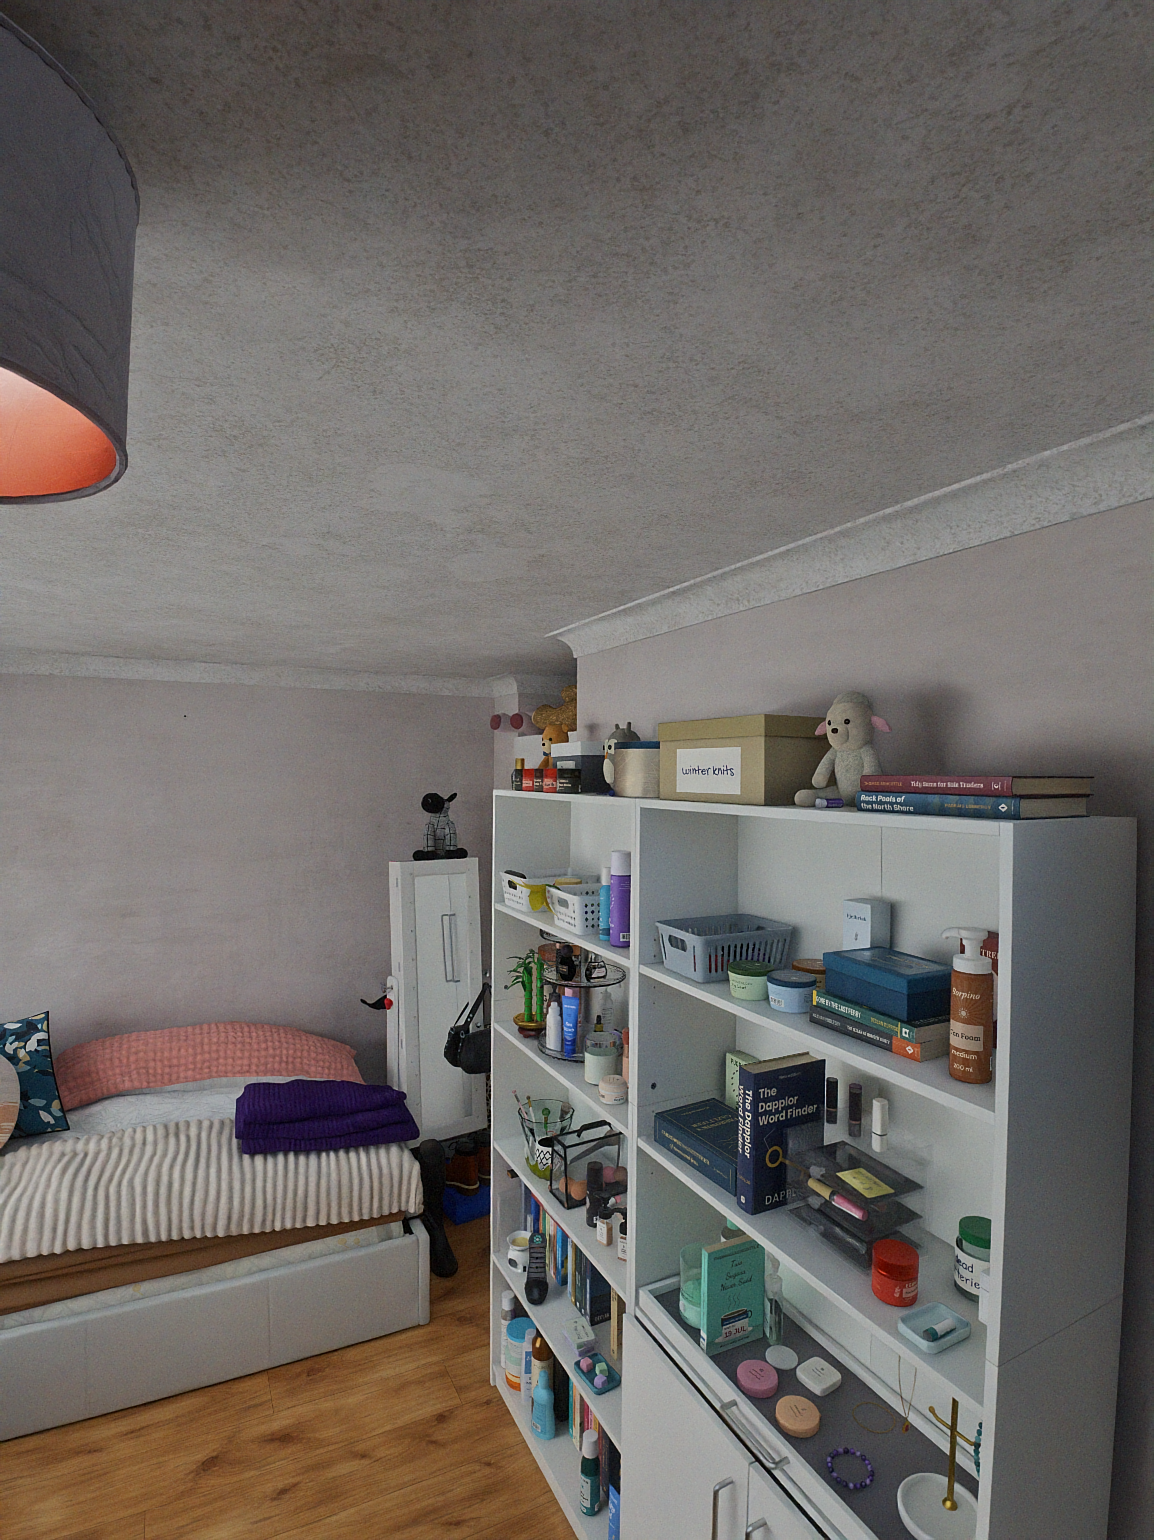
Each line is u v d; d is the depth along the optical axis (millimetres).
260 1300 2266
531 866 2310
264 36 435
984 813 926
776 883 1544
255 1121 2404
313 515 1308
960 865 1173
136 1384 2111
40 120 387
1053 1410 886
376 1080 3461
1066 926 887
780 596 1576
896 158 525
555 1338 1899
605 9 420
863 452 1029
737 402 896
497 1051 2257
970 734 1195
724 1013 1635
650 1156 1550
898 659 1321
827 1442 1168
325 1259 2364
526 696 3488
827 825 1422
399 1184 2467
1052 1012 875
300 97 479
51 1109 2446
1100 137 496
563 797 1852
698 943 1390
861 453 1033
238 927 3207
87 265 425
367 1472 1936
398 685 3503
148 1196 2176
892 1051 1047
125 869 3019
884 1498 1067
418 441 1011
